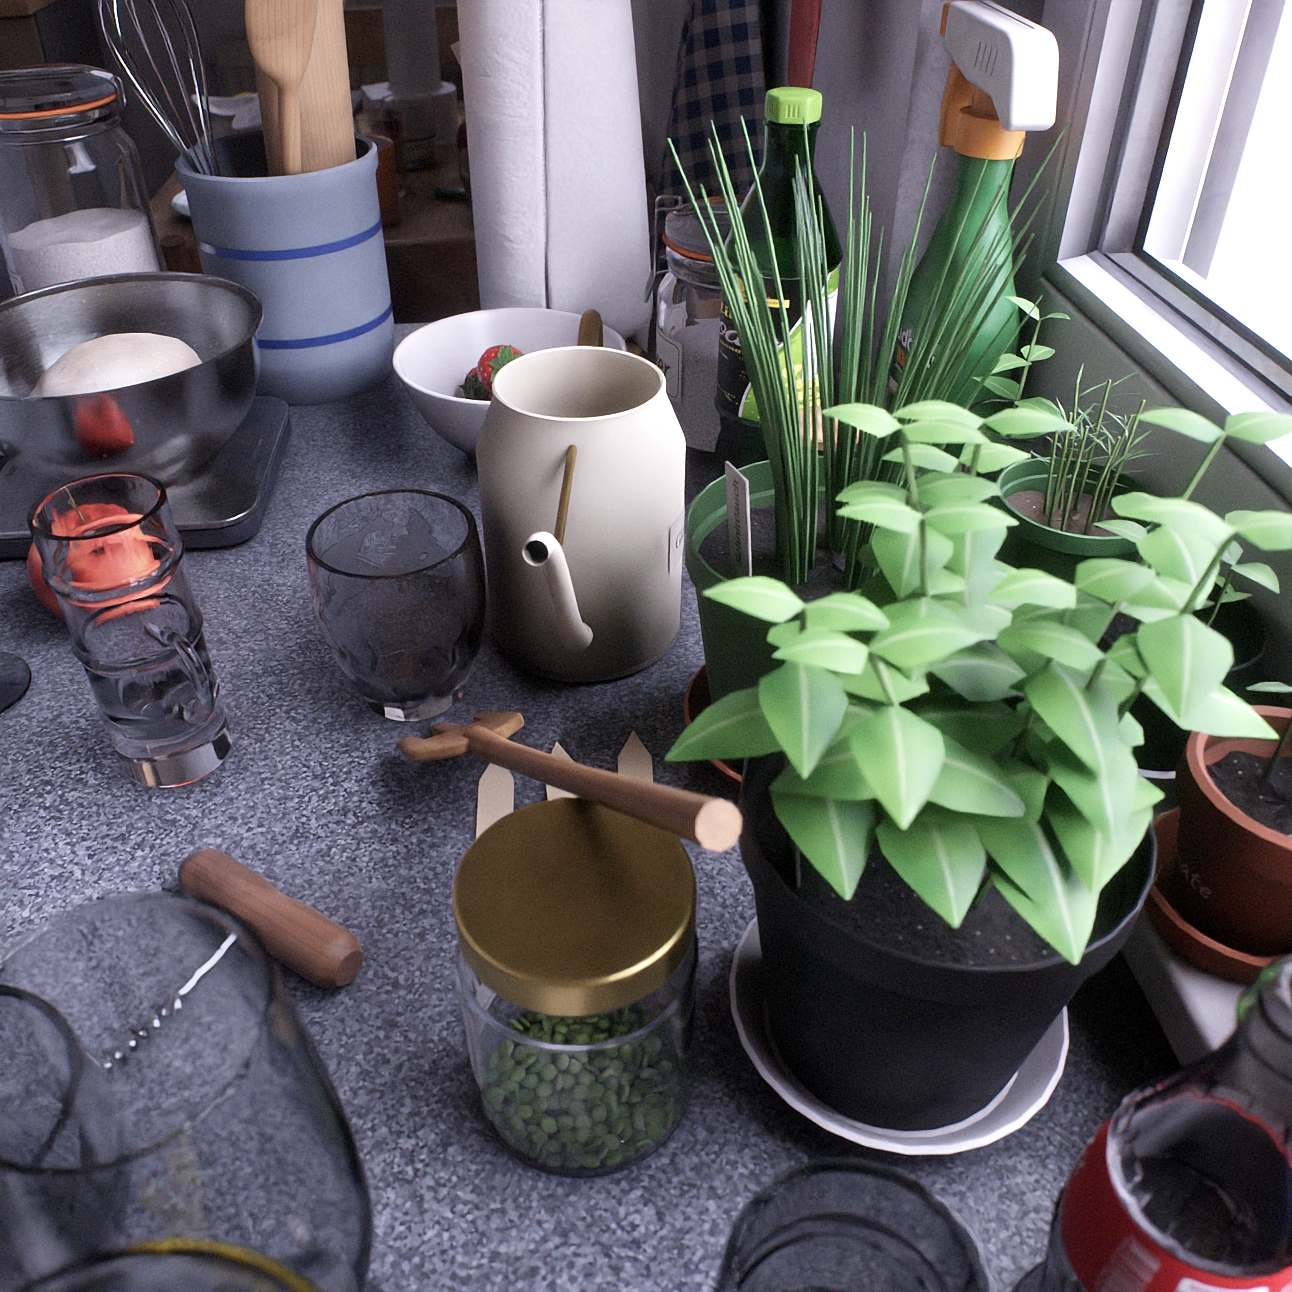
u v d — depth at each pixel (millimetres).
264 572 623
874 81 670
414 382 702
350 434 752
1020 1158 361
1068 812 286
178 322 712
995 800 274
